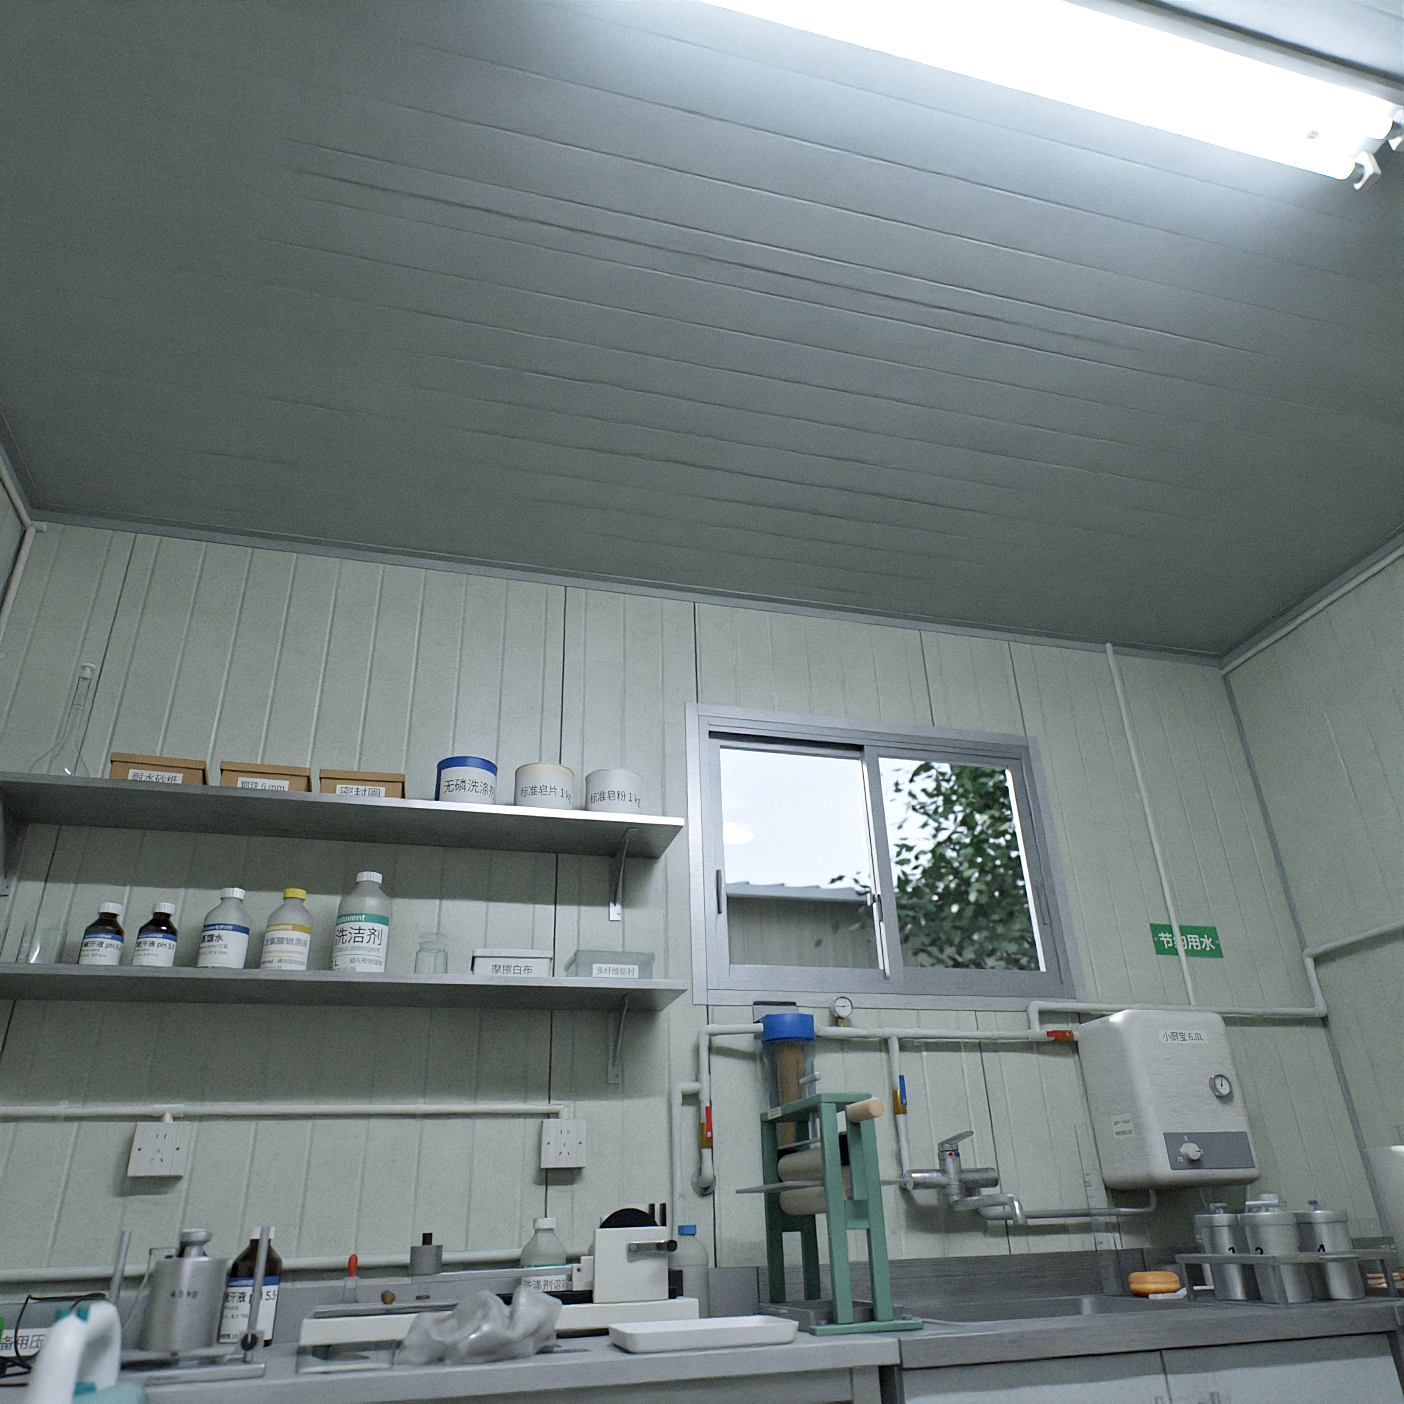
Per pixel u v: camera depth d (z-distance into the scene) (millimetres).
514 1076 2051
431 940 2122
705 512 2390
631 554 2527
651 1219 1735
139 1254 1763
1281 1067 2540
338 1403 1234
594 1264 1669
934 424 2155
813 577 2643
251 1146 1878
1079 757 2793
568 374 1995
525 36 1434
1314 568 2686
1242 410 2150
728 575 2622
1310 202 1713
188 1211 1808
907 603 2769
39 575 2234
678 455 2213
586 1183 2001
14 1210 1743
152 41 1423
